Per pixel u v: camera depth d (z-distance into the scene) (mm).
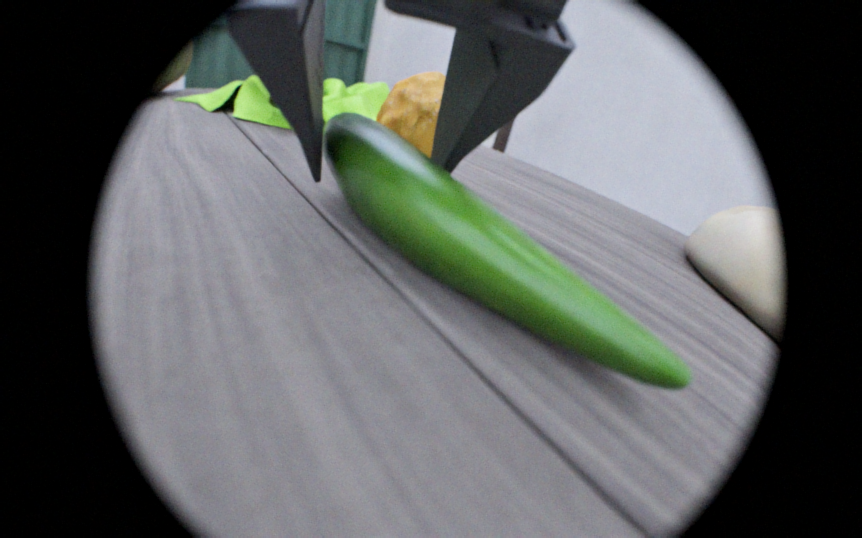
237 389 59
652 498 59
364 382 69
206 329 69
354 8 1610
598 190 1128
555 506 55
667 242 282
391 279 111
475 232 91
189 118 255
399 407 66
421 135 186
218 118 275
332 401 63
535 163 1300
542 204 266
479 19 77
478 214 94
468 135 118
